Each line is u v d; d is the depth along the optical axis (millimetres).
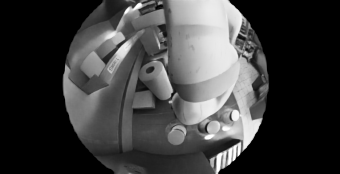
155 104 434
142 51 853
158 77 260
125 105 390
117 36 235
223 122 242
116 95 371
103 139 152
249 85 821
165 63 646
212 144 195
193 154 186
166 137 296
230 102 284
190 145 236
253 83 688
